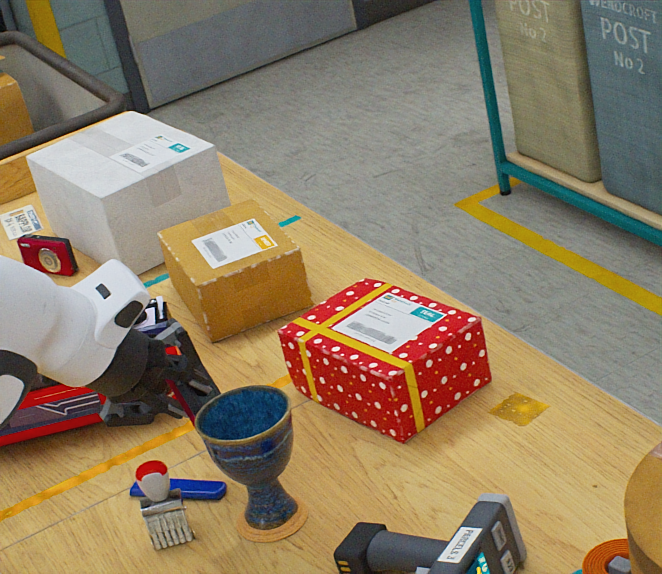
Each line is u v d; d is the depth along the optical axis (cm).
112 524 155.4
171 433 168.9
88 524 156.3
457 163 422.5
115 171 207.1
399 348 158.2
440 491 148.8
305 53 535.5
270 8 523.8
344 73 508.2
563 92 359.0
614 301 337.1
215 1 512.2
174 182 206.1
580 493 143.7
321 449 159.8
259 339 184.1
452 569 126.1
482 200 397.8
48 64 292.0
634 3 319.6
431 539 135.3
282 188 432.5
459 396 161.4
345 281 193.0
